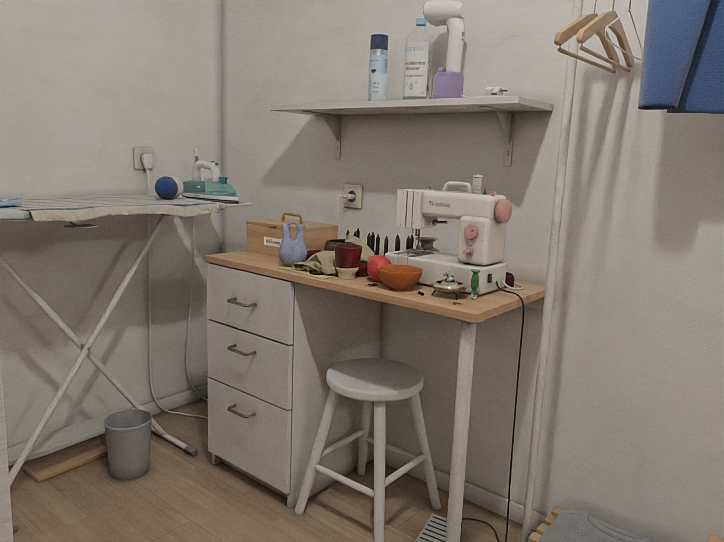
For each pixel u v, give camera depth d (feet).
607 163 5.029
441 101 5.165
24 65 6.208
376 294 4.902
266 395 5.972
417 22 5.718
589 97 5.063
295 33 7.157
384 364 6.070
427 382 6.485
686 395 4.840
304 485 5.875
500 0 5.470
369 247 6.019
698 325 4.726
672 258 4.792
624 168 4.947
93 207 5.563
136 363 7.729
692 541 4.936
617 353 5.153
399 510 6.056
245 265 5.944
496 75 5.577
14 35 6.097
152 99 7.379
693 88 4.008
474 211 4.915
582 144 5.144
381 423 5.379
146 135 7.384
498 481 6.055
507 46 5.477
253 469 6.246
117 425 6.658
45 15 6.297
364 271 5.509
